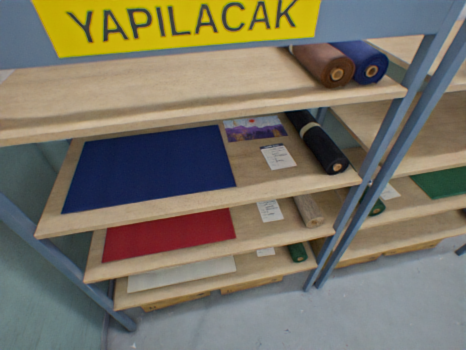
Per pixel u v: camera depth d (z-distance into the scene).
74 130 0.563
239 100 0.647
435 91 0.708
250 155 1.041
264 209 1.288
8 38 0.424
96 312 1.483
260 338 1.544
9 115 0.607
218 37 0.492
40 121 0.587
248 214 1.268
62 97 0.669
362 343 1.520
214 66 0.804
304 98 0.652
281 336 1.550
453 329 1.569
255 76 0.748
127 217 0.824
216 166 0.987
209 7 0.453
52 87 0.712
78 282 1.023
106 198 0.875
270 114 1.263
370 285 1.766
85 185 0.920
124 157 1.030
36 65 0.460
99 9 0.421
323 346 1.511
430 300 1.691
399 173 0.960
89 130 0.571
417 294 1.720
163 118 0.591
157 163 1.002
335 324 1.595
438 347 1.503
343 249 1.352
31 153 1.116
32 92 0.691
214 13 0.461
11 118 0.597
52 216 0.828
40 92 0.691
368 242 1.545
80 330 1.283
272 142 1.101
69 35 0.438
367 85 0.704
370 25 0.538
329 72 0.647
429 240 1.550
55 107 0.632
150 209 0.847
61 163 1.265
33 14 0.409
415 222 1.645
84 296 1.376
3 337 0.826
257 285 1.757
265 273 1.414
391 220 1.233
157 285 1.364
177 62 0.831
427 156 1.029
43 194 1.157
